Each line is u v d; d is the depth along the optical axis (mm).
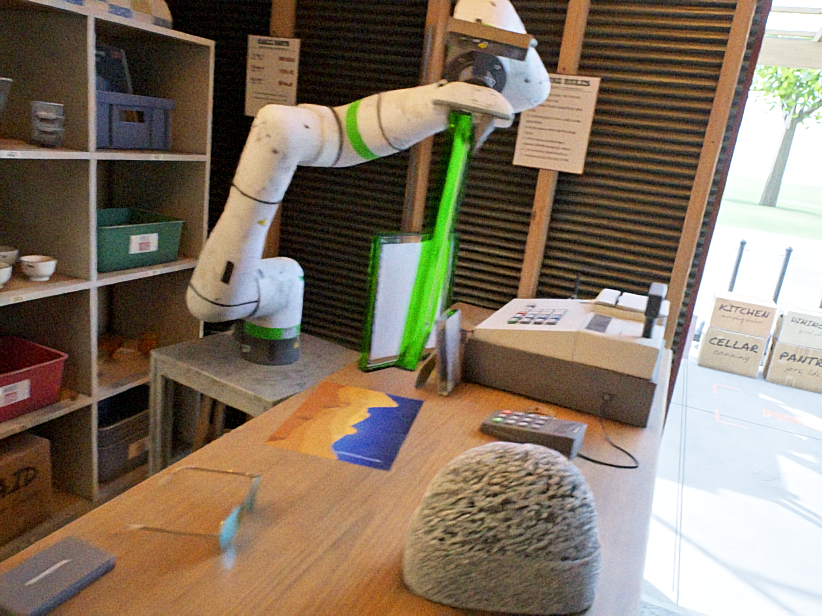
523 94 1154
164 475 921
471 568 722
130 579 716
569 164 2024
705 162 1879
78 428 2116
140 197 2453
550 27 2052
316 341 1825
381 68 2302
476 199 2266
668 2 1914
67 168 1900
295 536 825
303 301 2636
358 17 2297
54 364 1939
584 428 1154
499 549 729
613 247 2115
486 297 2320
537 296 2250
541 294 2246
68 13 1772
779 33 5317
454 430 1180
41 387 1922
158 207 2429
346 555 801
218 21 2525
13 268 1987
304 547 806
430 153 2278
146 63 2316
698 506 2881
